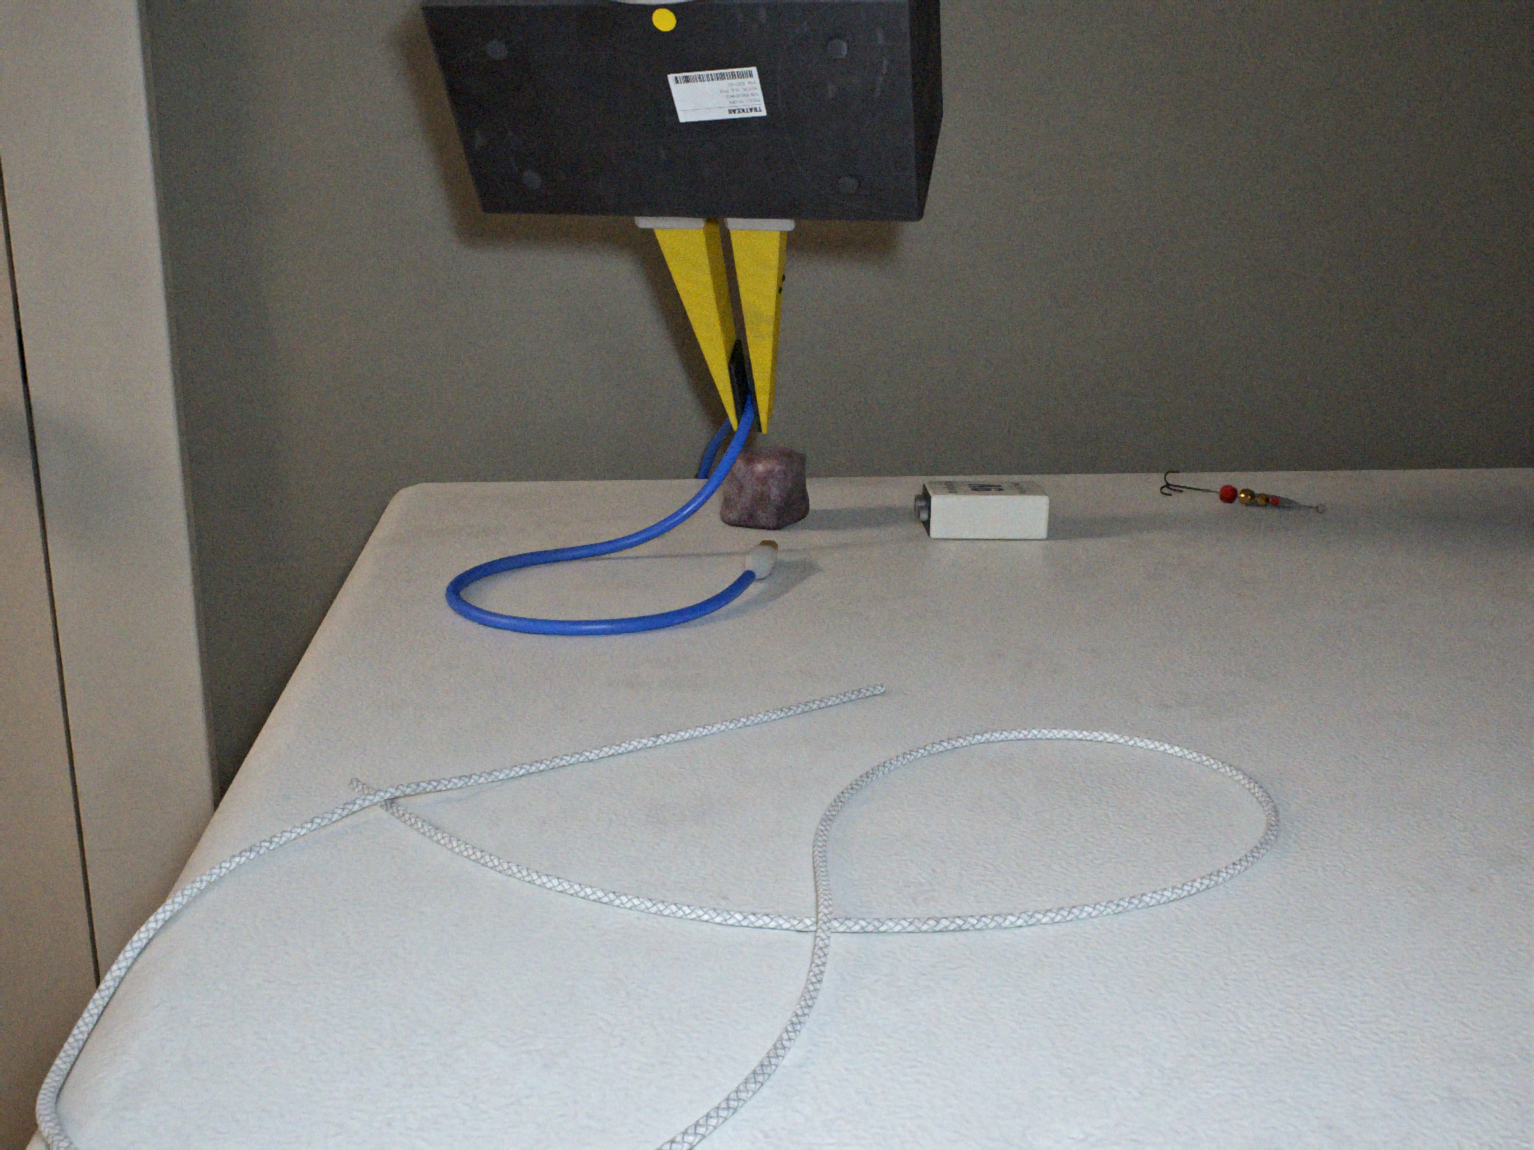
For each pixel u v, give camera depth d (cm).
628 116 43.7
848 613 47.7
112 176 66.7
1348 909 29.3
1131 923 28.7
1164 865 31.1
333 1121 22.6
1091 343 75.6
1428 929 28.6
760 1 40.3
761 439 74.9
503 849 31.4
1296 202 74.8
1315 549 56.1
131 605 71.9
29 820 75.9
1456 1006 26.0
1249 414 77.5
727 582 51.0
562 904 29.2
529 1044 24.6
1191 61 72.4
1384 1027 25.4
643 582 50.9
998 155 72.6
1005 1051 24.6
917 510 58.0
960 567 53.1
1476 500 64.4
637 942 27.8
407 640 44.6
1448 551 56.0
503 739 37.3
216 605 74.0
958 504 56.4
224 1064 24.0
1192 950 27.8
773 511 57.4
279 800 33.7
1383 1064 24.3
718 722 37.8
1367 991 26.5
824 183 44.2
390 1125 22.6
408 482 73.5
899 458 76.0
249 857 30.6
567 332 72.5
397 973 26.7
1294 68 73.1
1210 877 30.0
